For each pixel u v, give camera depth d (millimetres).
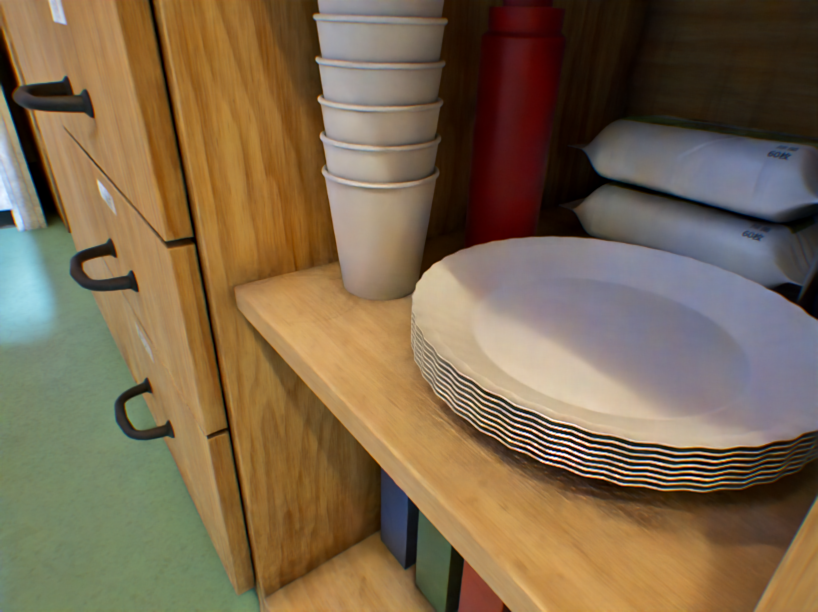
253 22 306
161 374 537
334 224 341
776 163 328
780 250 346
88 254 549
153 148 312
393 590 530
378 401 260
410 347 303
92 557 652
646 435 193
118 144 376
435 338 246
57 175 957
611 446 194
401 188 309
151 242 378
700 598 177
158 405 641
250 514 465
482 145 373
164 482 755
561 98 480
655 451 194
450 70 398
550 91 351
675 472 192
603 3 463
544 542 193
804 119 425
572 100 490
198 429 437
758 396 233
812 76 414
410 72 281
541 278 337
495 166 372
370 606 515
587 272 342
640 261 341
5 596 609
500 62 342
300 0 317
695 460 195
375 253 331
